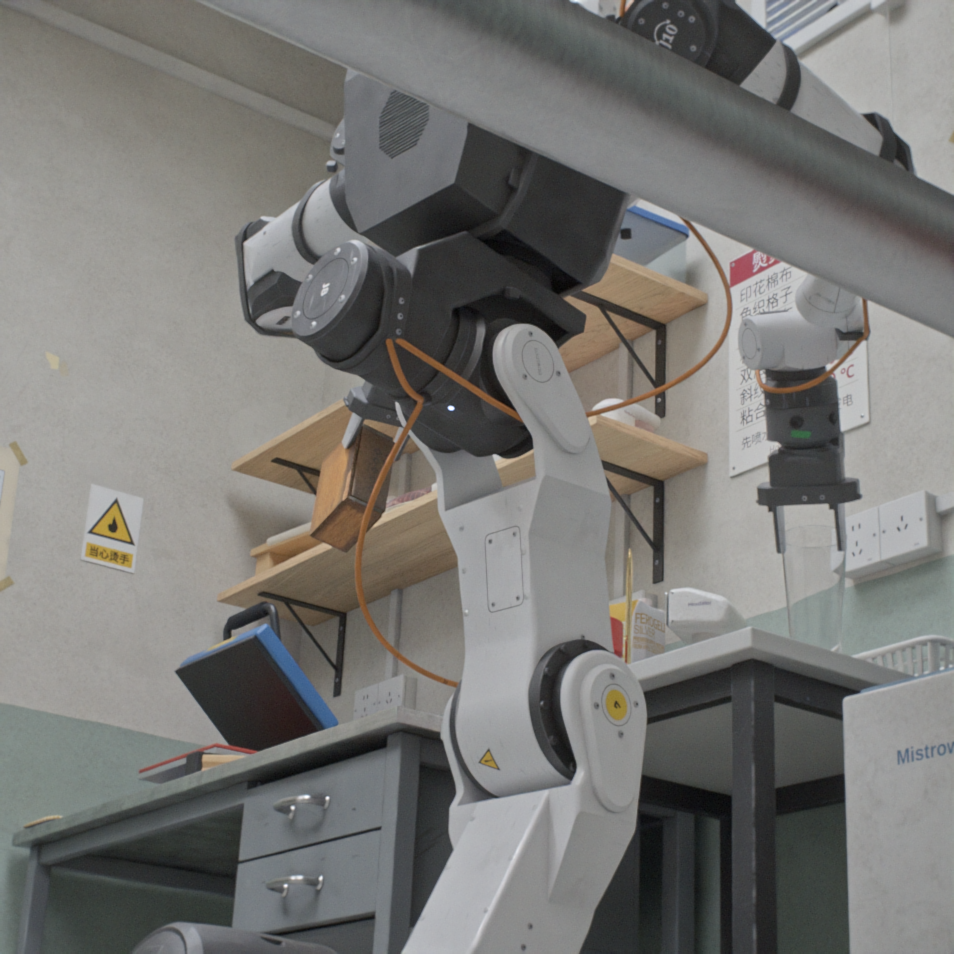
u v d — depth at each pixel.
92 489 3.846
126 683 3.766
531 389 1.834
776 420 2.202
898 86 2.934
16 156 3.972
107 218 4.062
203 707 3.624
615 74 0.116
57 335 3.904
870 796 1.951
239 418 4.114
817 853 2.637
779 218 0.126
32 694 3.640
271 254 2.326
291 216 2.309
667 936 2.749
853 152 0.129
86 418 3.888
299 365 4.254
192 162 4.242
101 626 3.770
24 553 3.716
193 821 3.026
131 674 3.778
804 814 2.678
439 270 1.822
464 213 1.895
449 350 1.822
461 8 0.110
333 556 3.586
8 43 4.042
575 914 1.740
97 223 4.043
